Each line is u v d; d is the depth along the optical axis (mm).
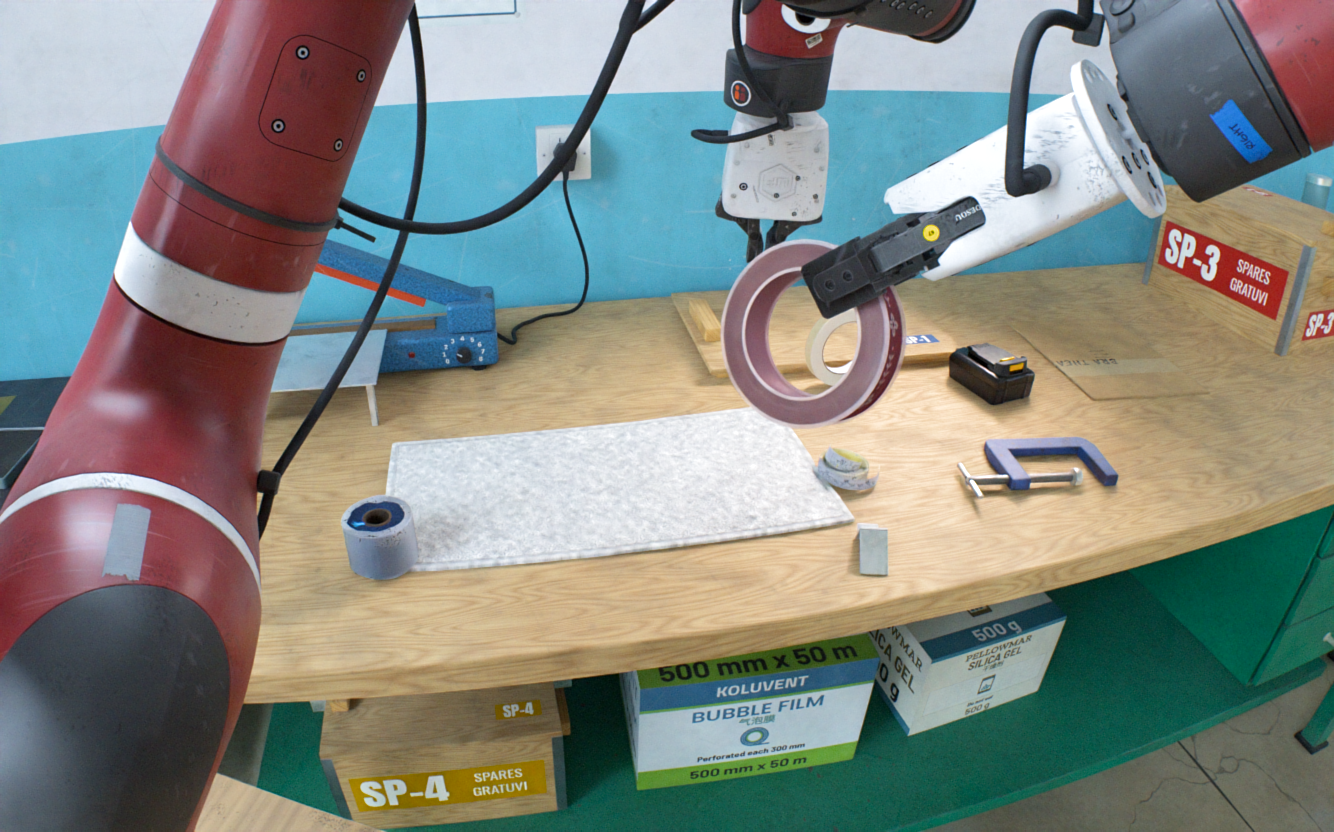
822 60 678
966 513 807
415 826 1138
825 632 695
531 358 1195
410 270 1129
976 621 1263
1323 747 1211
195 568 298
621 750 1282
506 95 1269
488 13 1213
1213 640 1092
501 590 727
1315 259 1046
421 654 650
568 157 398
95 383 379
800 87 686
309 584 730
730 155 751
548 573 749
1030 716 1273
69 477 309
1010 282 1457
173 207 369
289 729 1309
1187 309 1311
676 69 1293
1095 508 795
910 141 1401
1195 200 275
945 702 1254
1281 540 969
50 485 305
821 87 696
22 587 258
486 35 1228
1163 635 1405
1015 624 1246
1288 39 215
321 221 412
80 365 396
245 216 375
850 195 1424
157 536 296
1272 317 1124
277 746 1272
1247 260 1171
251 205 375
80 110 1163
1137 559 744
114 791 231
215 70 360
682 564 757
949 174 319
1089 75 299
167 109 1189
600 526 810
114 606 261
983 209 312
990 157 305
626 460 925
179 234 370
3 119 1144
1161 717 1217
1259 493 784
